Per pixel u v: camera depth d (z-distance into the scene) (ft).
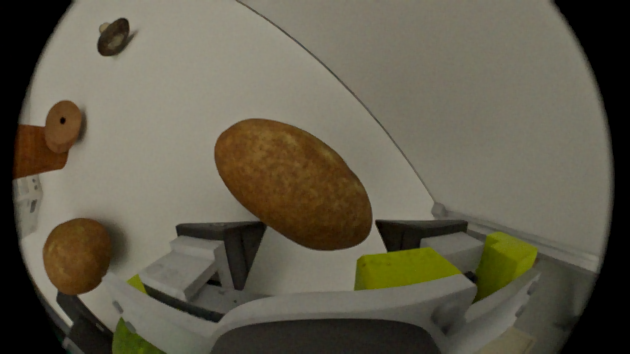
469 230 0.598
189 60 0.324
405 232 0.234
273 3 0.307
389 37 0.265
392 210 0.651
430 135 0.445
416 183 0.692
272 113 0.436
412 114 0.428
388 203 0.636
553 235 0.198
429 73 0.281
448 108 0.321
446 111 0.332
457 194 0.578
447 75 0.252
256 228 0.312
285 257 0.506
